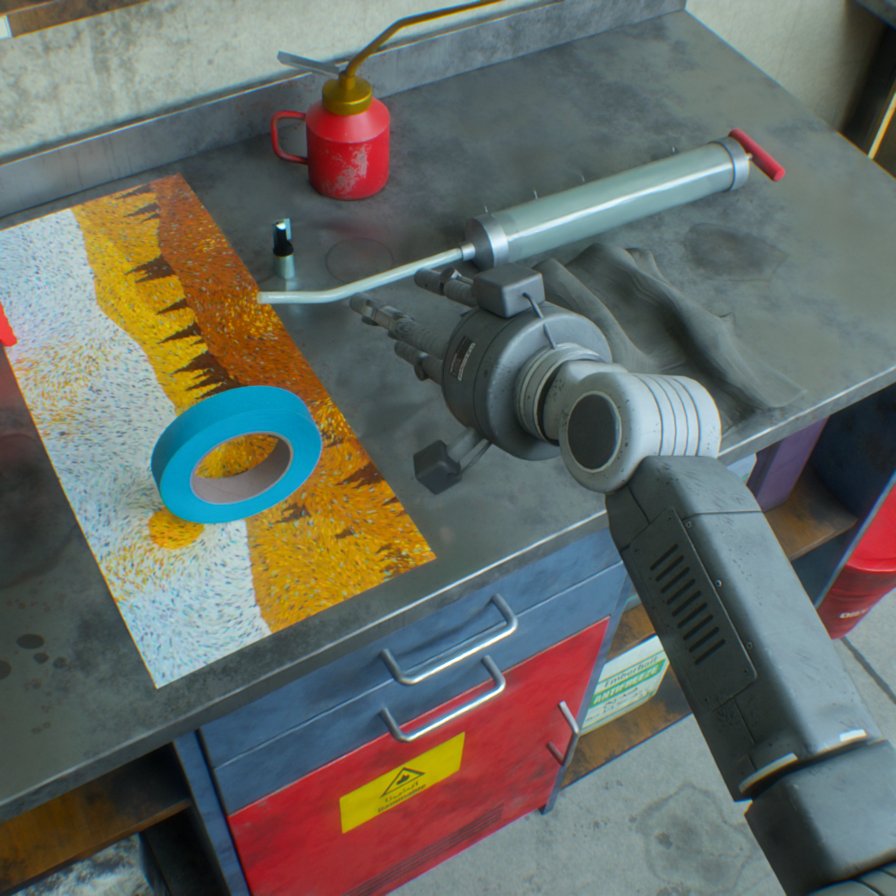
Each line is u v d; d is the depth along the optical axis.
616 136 1.231
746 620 0.547
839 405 1.026
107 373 0.979
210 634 0.828
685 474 0.596
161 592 0.847
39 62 1.041
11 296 1.031
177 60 1.120
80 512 0.888
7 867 0.930
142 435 0.939
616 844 1.640
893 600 1.925
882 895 0.466
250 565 0.867
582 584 1.058
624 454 0.609
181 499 0.837
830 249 1.133
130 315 1.023
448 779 1.279
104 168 1.125
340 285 1.064
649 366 1.001
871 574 1.641
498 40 1.282
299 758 1.001
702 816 1.672
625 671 1.522
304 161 1.150
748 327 1.057
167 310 1.030
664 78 1.307
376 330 1.030
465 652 0.931
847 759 0.511
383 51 1.208
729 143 1.145
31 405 0.953
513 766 1.379
